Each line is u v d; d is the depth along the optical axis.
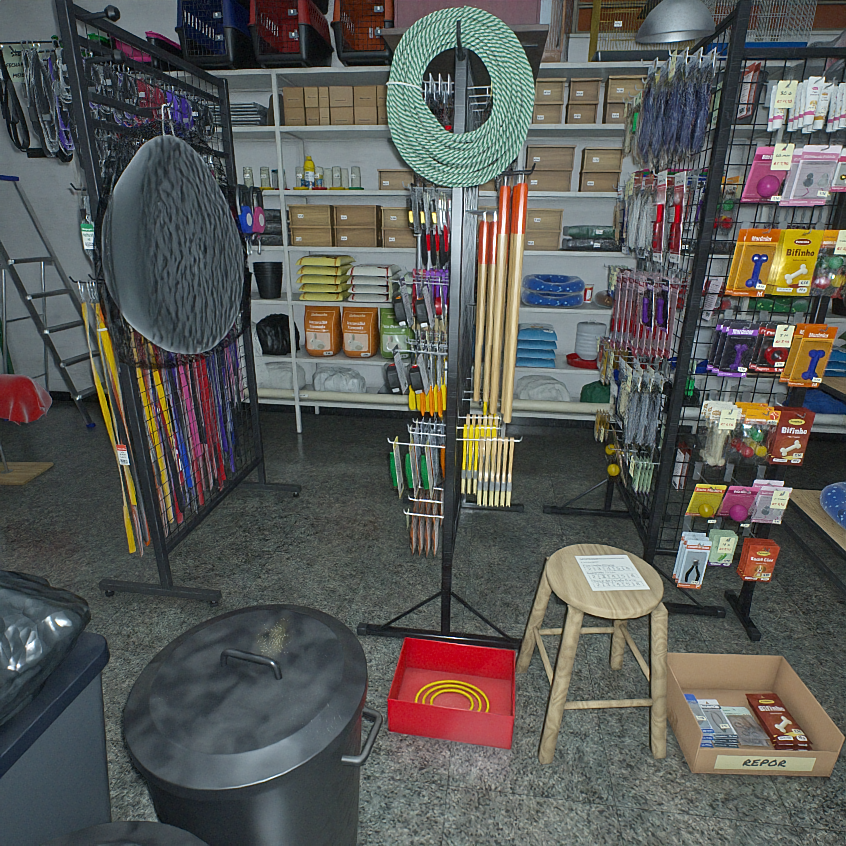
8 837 0.941
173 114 1.949
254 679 1.018
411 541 1.794
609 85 2.774
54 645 0.913
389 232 3.166
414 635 1.833
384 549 2.359
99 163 1.582
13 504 2.683
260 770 0.864
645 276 1.833
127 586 2.004
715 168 1.484
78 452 3.300
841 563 2.291
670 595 2.083
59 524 2.513
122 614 1.943
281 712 0.950
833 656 1.787
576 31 3.081
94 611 1.955
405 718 1.481
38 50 1.482
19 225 3.815
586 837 1.247
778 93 1.342
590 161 2.918
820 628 1.914
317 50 2.927
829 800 1.329
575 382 3.707
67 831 1.097
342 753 0.983
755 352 1.575
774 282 1.472
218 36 2.794
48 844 0.753
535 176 2.973
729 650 1.812
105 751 1.193
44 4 3.310
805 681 1.687
